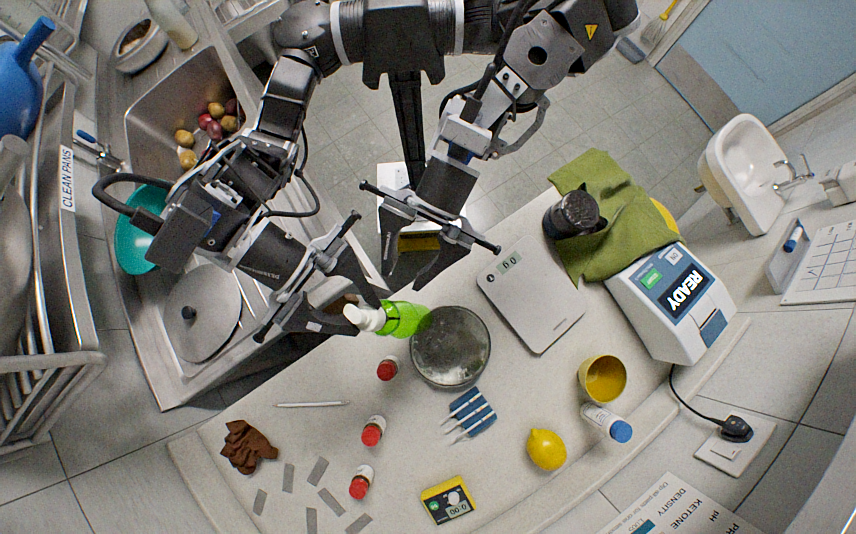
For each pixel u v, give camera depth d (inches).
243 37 46.11
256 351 22.19
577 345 21.63
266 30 51.14
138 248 22.18
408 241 53.55
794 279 16.72
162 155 32.99
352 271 10.80
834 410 7.72
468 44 14.24
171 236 4.99
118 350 17.77
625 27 8.20
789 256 18.33
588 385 20.64
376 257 59.12
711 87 57.09
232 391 28.71
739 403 13.61
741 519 7.88
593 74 67.64
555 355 21.53
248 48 63.27
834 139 24.44
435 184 10.10
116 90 28.52
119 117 27.07
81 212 19.22
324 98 66.56
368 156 63.24
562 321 21.29
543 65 8.03
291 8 12.68
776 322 15.80
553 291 21.70
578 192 19.67
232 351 21.80
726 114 57.69
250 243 8.15
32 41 5.92
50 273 9.43
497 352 21.65
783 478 7.78
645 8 57.74
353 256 10.61
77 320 8.20
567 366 21.36
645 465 15.52
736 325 18.87
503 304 21.58
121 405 15.49
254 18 44.02
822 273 14.17
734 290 23.54
